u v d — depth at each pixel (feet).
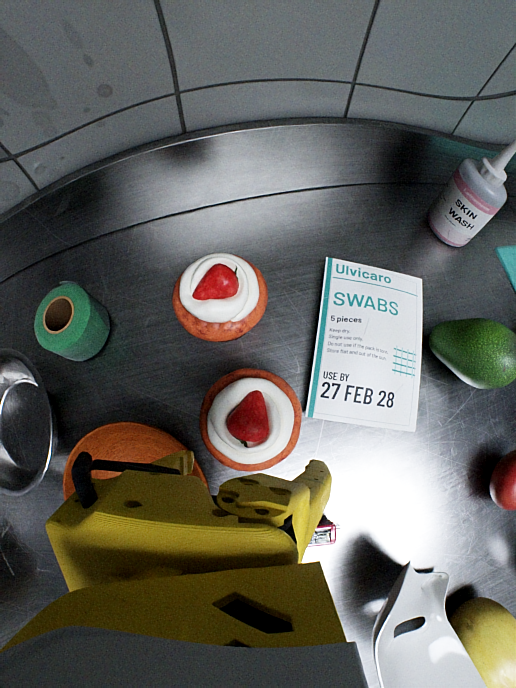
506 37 0.561
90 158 0.703
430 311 0.994
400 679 0.568
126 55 0.429
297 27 0.448
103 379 0.911
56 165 0.652
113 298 0.970
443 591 0.700
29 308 0.955
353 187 1.101
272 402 0.698
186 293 0.759
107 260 1.001
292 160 0.917
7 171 0.567
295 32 0.455
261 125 0.756
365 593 0.780
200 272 0.752
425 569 0.796
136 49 0.425
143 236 1.024
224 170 0.898
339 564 0.808
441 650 0.626
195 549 0.198
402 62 0.545
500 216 1.137
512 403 0.931
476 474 0.873
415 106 0.705
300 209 1.065
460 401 0.929
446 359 0.863
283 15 0.428
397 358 0.887
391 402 0.867
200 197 0.996
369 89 0.647
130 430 0.763
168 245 1.017
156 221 1.039
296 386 0.925
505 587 0.763
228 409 0.691
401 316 0.919
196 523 0.206
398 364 0.884
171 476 0.284
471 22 0.516
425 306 0.998
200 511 0.222
